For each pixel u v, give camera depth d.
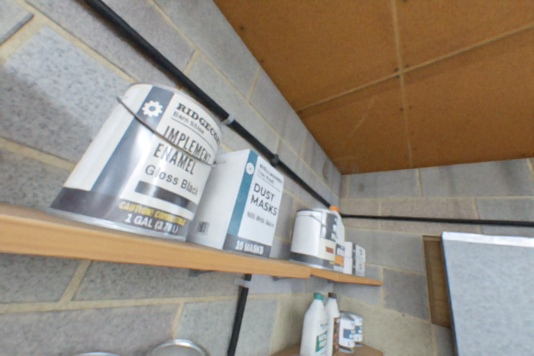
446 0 0.452
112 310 0.326
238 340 0.535
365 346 0.900
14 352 0.246
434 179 1.045
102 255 0.131
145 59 0.397
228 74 0.580
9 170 0.253
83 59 0.320
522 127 0.723
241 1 0.538
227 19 0.589
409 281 0.934
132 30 0.353
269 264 0.272
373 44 0.569
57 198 0.199
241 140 0.603
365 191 1.248
